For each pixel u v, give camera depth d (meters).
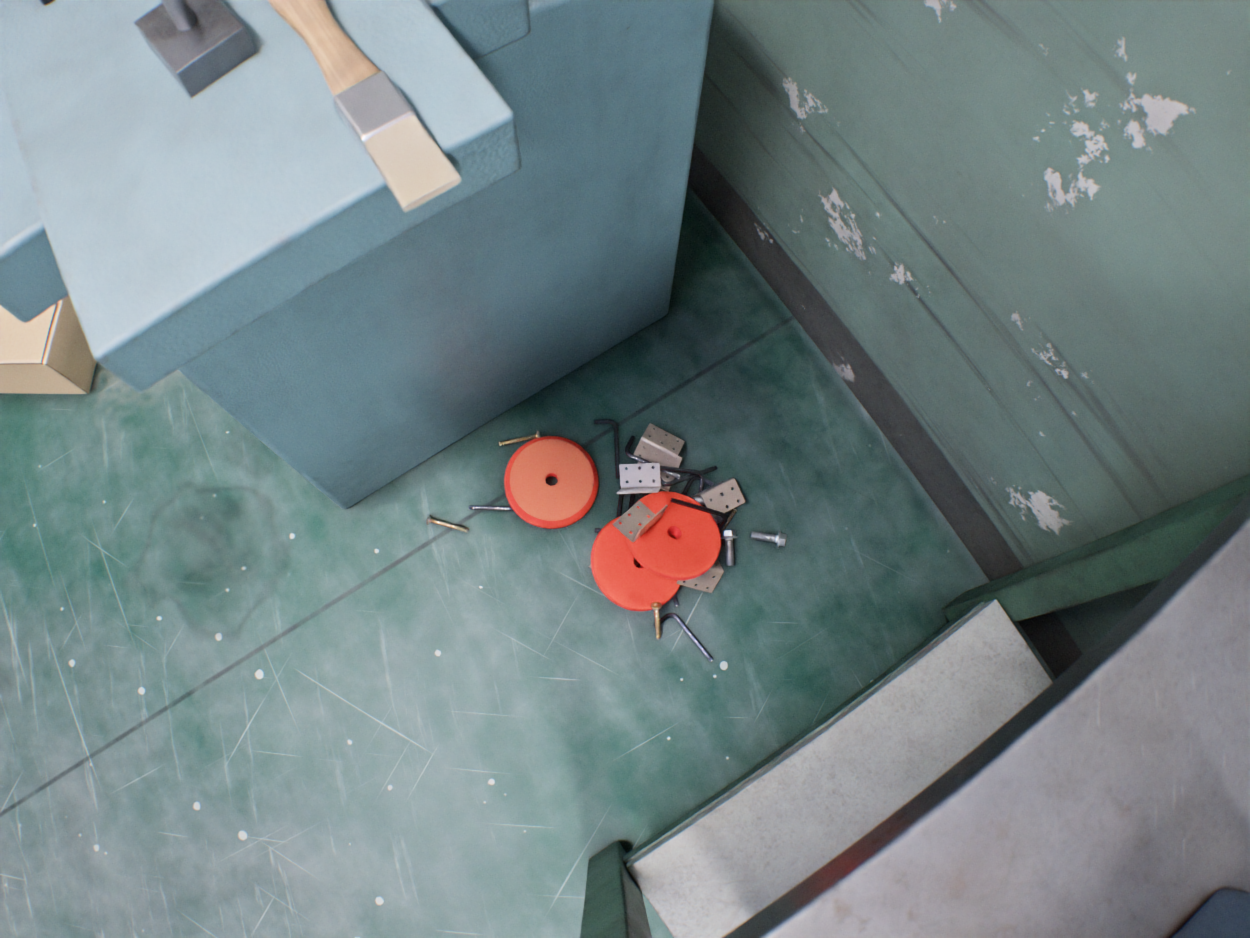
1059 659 1.188
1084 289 0.767
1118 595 0.973
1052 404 0.910
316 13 0.414
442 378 1.095
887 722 1.016
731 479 1.270
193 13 0.400
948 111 0.796
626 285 1.181
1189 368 0.691
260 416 0.904
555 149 0.807
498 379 1.203
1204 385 0.684
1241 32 0.466
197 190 0.399
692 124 0.908
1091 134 0.650
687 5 0.719
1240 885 0.365
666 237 1.121
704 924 0.949
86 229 0.393
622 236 1.047
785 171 1.147
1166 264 0.654
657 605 1.203
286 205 0.396
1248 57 0.472
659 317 1.360
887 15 0.786
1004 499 1.110
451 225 0.817
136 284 0.384
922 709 1.021
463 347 1.056
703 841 0.976
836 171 1.039
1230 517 0.451
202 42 0.400
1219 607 0.407
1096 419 0.853
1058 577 0.902
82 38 0.431
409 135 0.391
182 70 0.396
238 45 0.410
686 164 0.979
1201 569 0.414
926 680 1.031
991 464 1.094
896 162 0.922
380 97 0.397
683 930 0.947
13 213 0.456
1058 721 0.391
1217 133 0.533
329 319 0.830
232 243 0.390
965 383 1.049
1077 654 1.133
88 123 0.412
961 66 0.742
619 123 0.829
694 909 0.954
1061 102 0.659
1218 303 0.622
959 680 1.031
